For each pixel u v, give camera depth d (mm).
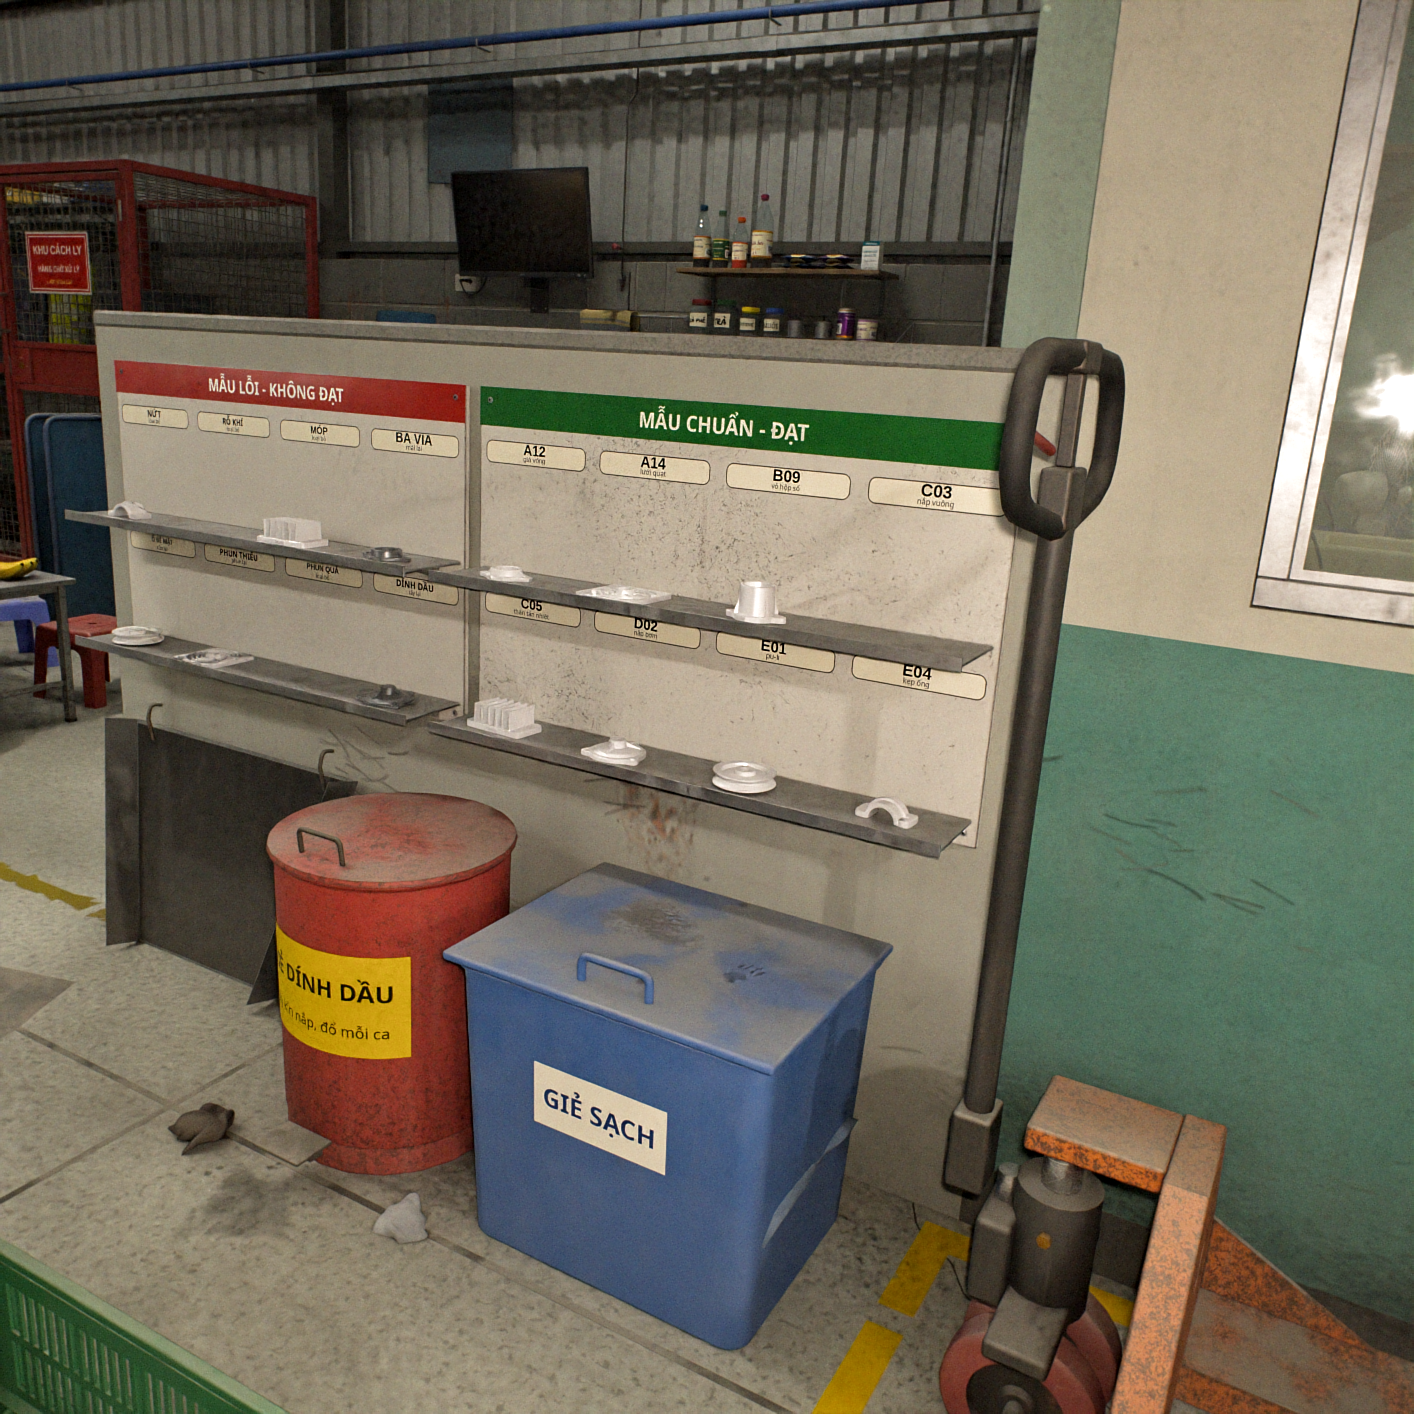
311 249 5871
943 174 4501
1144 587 1464
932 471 1550
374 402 1990
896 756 1656
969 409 1525
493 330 1861
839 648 1521
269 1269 1599
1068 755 1551
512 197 5108
